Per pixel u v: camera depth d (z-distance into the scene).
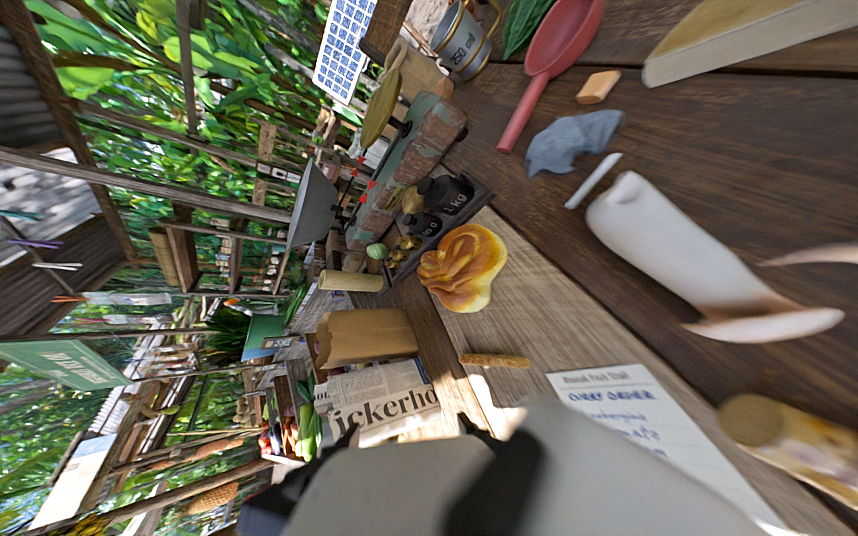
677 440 0.133
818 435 0.086
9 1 0.869
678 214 0.131
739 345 0.123
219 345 0.996
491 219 0.284
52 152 1.317
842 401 0.100
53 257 1.521
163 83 4.782
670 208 0.133
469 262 0.244
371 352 0.306
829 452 0.083
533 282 0.224
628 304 0.164
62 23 1.747
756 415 0.101
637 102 0.183
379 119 0.315
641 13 0.193
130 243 1.939
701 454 0.125
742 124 0.137
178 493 1.275
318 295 0.587
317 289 0.559
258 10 2.040
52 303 1.625
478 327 0.268
